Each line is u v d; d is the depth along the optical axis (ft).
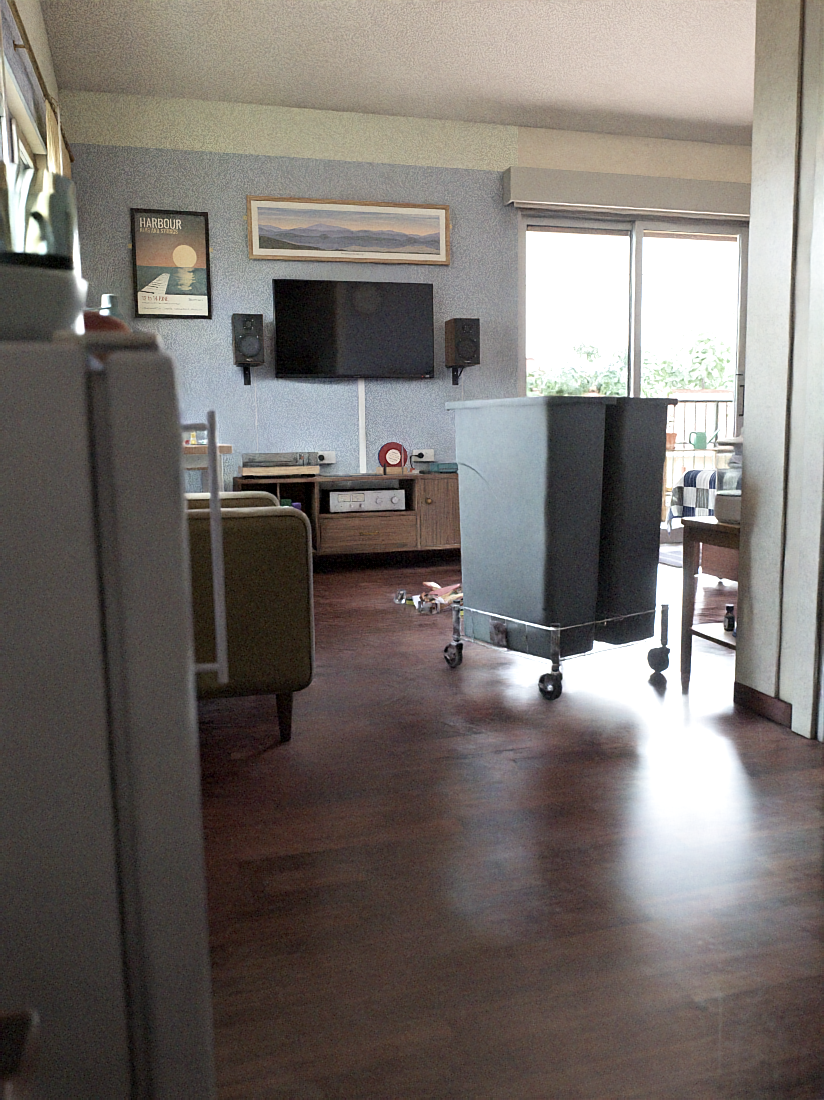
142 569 2.066
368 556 17.557
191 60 14.749
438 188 17.061
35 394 1.958
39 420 1.967
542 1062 3.484
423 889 4.839
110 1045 2.186
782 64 7.013
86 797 2.096
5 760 2.037
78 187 15.374
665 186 17.871
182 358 16.192
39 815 2.072
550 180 17.210
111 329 3.595
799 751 6.824
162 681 2.111
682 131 17.994
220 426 16.523
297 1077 3.422
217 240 16.101
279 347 16.388
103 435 2.044
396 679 9.035
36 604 2.013
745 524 7.784
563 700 8.235
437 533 16.311
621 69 15.977
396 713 7.927
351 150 16.541
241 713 7.993
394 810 5.871
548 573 8.122
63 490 1.999
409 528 16.155
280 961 4.189
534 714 7.838
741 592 7.887
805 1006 3.793
